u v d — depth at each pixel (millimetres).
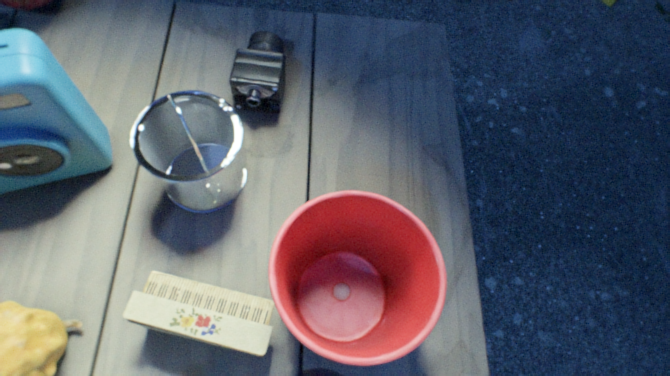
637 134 1383
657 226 1250
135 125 300
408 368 322
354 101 418
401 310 298
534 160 1299
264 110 399
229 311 289
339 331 321
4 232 332
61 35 414
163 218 350
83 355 303
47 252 330
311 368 315
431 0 1538
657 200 1289
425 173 393
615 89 1455
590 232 1218
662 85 1487
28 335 259
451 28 1492
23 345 253
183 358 310
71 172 344
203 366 309
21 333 256
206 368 308
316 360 318
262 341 277
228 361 312
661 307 1147
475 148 1295
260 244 350
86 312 315
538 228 1206
